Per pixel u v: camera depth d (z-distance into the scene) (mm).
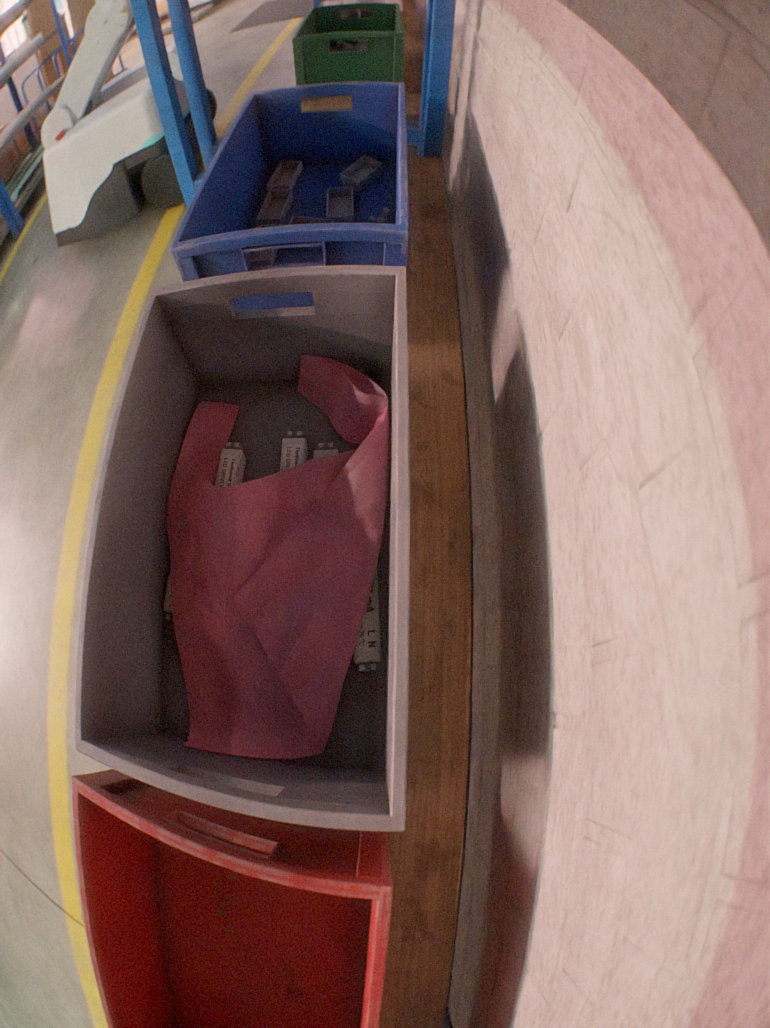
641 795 161
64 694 577
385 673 418
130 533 354
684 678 143
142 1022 184
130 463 352
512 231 435
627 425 220
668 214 144
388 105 561
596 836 197
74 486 705
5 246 1091
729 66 53
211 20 1978
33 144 1242
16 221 1034
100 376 786
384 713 406
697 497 146
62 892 430
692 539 149
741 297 100
